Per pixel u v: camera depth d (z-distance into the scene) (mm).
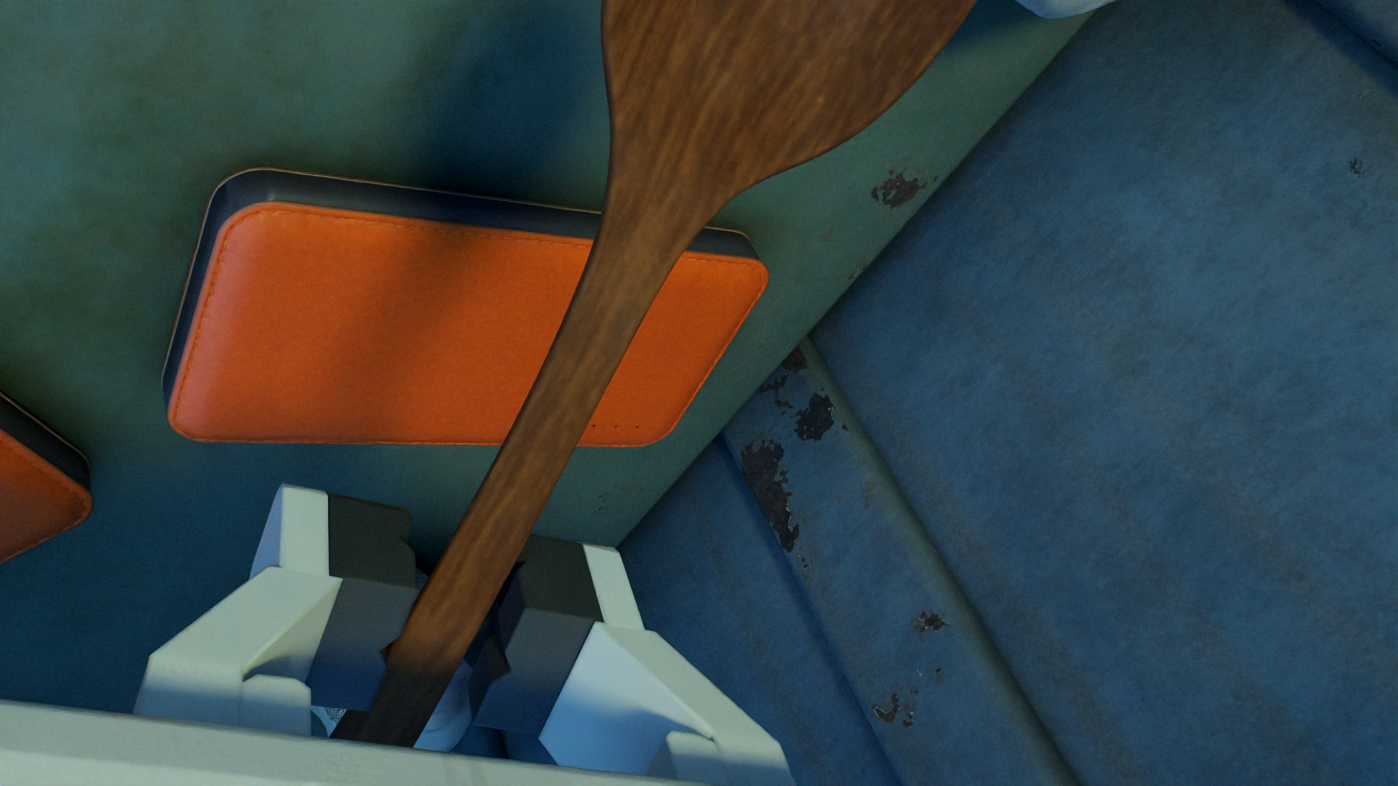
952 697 319
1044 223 328
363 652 133
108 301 268
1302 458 270
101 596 341
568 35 261
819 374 374
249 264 253
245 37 234
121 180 247
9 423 269
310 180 257
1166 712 284
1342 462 264
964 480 334
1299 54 285
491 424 319
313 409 291
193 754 90
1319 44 282
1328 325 271
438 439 317
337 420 297
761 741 130
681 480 419
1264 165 287
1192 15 306
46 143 235
